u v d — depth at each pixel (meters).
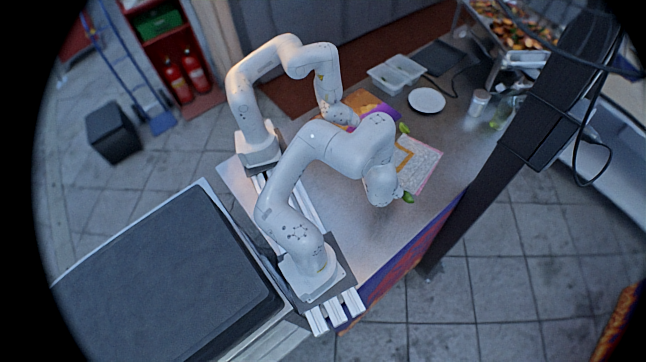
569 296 1.540
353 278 0.761
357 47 2.980
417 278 1.648
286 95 2.567
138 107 2.288
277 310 0.728
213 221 0.709
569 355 1.356
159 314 0.581
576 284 1.576
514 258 1.691
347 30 2.865
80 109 2.624
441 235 1.257
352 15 2.766
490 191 0.854
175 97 2.591
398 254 0.847
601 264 1.632
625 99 1.388
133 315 0.577
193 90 2.636
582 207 1.869
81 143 2.340
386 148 0.592
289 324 1.060
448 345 1.440
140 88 2.741
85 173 2.138
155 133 2.345
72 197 2.006
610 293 1.522
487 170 0.816
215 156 2.193
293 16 2.340
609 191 1.681
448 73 1.322
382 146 0.567
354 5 2.694
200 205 0.735
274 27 2.293
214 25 1.849
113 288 0.610
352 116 1.004
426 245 1.313
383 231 0.884
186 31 2.295
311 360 1.420
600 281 1.572
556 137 0.583
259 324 0.704
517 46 1.088
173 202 0.740
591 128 0.545
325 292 0.742
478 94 1.090
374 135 0.539
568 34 0.449
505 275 1.635
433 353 1.422
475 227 1.817
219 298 0.603
